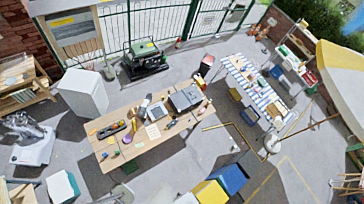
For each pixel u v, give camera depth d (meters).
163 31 4.171
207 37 4.570
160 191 0.366
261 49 5.093
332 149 3.835
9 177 1.719
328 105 4.847
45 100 2.419
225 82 3.830
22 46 1.815
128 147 1.825
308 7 4.459
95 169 2.183
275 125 2.684
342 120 4.657
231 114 3.408
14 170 1.783
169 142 2.745
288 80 4.737
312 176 3.195
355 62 1.427
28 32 1.738
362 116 1.123
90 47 2.390
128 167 2.238
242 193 2.619
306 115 4.174
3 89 1.610
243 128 3.316
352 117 1.163
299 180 3.052
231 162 2.522
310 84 3.696
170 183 2.409
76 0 1.614
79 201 1.901
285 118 2.854
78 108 2.220
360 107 1.163
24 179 1.781
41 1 1.433
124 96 2.926
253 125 3.430
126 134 1.860
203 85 2.679
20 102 1.880
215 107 3.381
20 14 1.516
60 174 1.753
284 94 4.310
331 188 3.173
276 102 2.975
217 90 3.630
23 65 1.724
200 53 4.107
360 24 0.328
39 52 2.061
